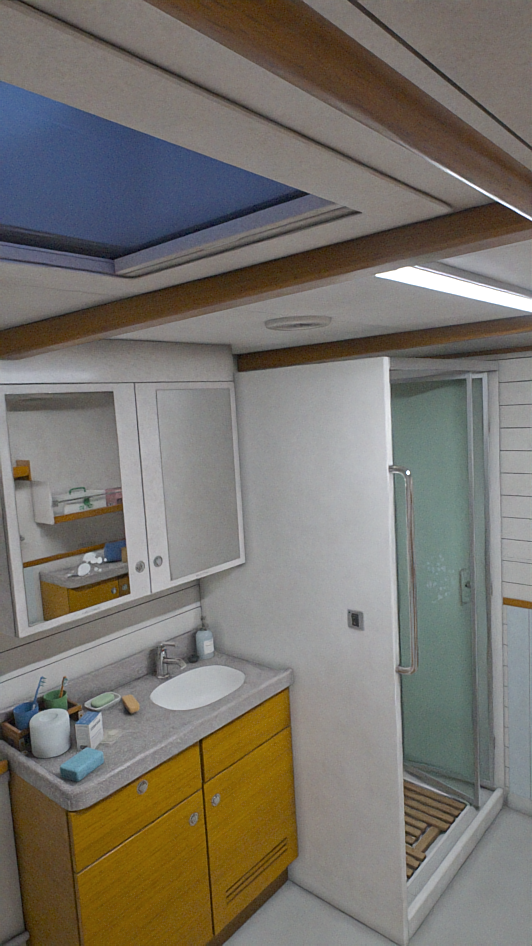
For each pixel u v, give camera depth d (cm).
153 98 43.0
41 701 198.0
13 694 193.1
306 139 51.8
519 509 253.9
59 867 164.9
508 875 234.1
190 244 87.2
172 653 239.2
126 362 188.4
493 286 122.6
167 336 186.4
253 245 84.6
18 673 194.1
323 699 215.1
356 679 204.6
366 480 192.5
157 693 218.0
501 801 270.2
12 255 86.6
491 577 264.1
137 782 173.6
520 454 250.9
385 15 36.1
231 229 81.8
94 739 180.9
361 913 215.8
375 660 198.7
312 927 215.9
